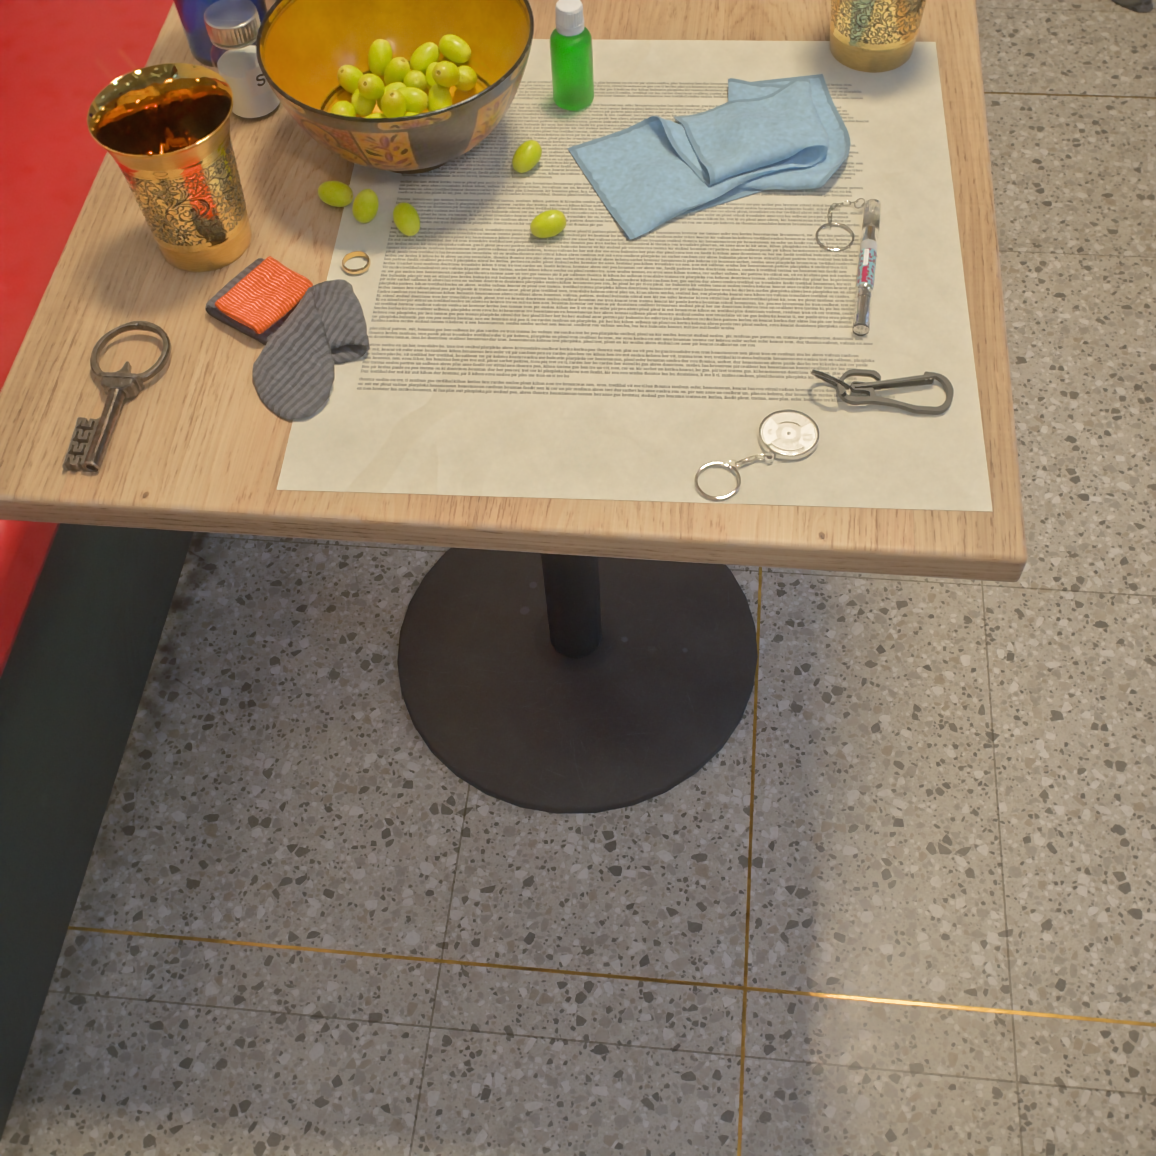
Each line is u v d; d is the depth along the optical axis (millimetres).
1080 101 2224
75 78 1614
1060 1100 1373
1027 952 1457
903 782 1572
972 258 999
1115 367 1906
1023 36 2324
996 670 1648
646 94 1117
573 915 1499
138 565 1637
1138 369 1903
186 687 1679
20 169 1527
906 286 985
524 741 1598
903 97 1102
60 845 1479
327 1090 1407
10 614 1261
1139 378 1894
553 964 1470
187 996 1466
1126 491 1788
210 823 1577
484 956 1478
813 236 1018
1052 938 1465
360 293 1003
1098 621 1680
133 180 952
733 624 1681
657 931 1486
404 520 888
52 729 1444
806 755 1595
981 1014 1423
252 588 1757
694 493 889
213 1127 1391
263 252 1032
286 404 939
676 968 1463
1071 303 1977
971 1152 1350
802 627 1692
